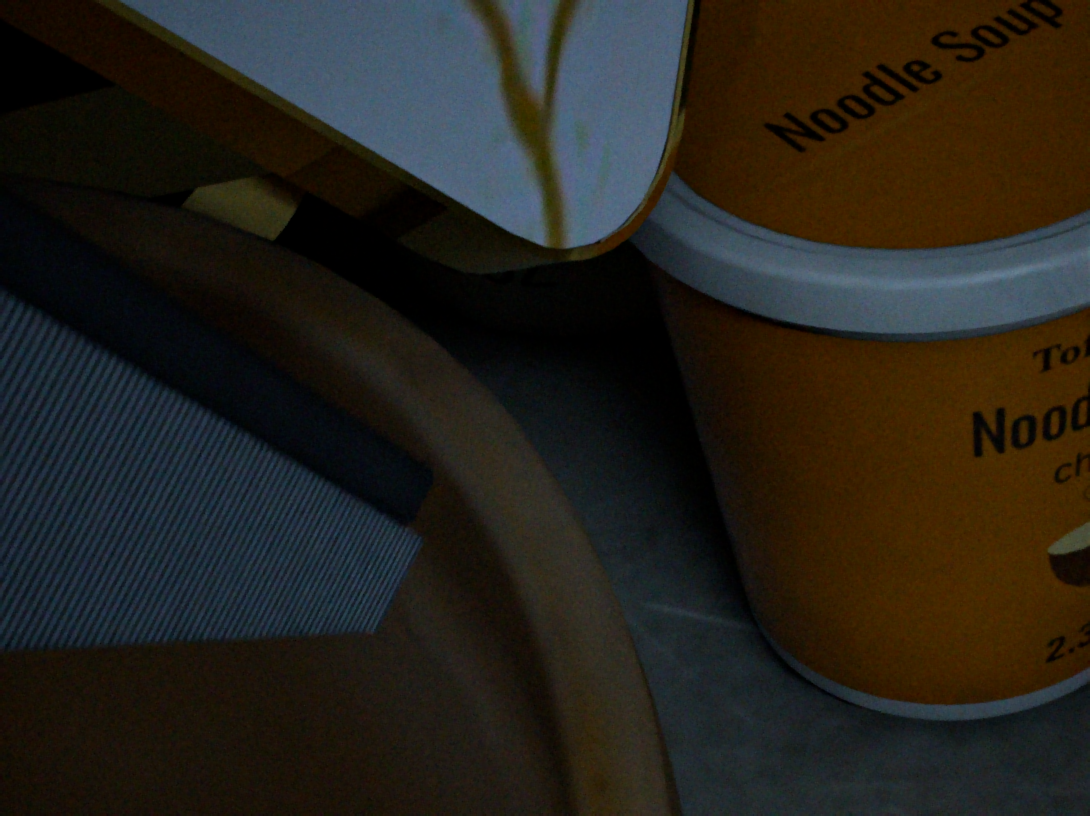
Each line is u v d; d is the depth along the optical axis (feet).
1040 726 1.363
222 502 0.212
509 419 0.993
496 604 0.991
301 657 1.150
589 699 0.878
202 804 1.215
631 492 1.549
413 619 1.074
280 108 0.955
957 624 1.297
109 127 1.189
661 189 1.132
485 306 1.659
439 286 1.680
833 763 1.372
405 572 0.251
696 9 1.164
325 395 1.075
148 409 0.196
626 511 1.538
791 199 1.165
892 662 1.331
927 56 1.231
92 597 0.200
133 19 0.903
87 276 0.187
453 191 1.030
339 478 0.234
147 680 1.225
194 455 0.205
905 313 1.114
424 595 1.073
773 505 1.283
